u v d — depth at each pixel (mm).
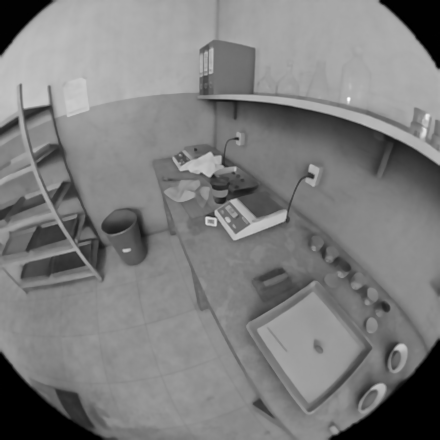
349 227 602
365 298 407
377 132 269
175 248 1786
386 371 145
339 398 158
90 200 1392
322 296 469
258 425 411
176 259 1665
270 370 298
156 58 997
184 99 1303
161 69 1071
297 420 141
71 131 1001
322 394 195
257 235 738
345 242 630
